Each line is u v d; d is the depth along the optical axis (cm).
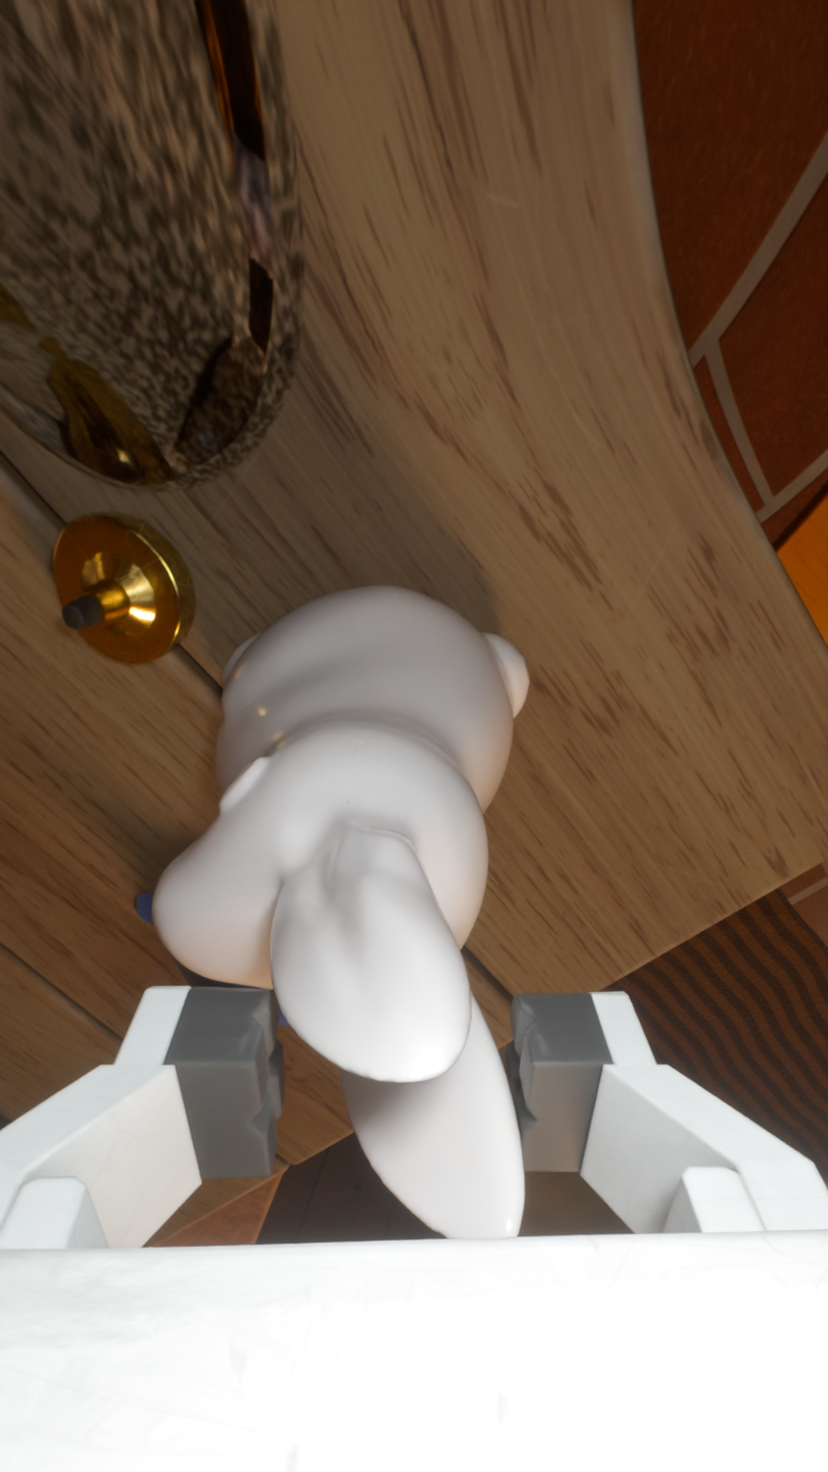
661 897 27.6
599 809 25.7
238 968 13.7
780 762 24.2
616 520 20.4
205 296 16.9
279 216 17.3
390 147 17.5
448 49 17.0
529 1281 5.5
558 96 17.0
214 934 13.3
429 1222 9.0
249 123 16.7
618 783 25.1
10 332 15.2
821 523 79.0
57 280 14.8
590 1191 154.0
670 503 20.0
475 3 16.9
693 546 20.6
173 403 17.9
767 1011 121.2
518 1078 10.2
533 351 18.4
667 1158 8.4
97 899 29.9
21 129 13.8
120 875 29.1
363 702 15.5
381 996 7.7
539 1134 9.5
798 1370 5.1
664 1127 8.3
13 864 29.2
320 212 17.9
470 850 13.5
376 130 17.4
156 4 15.6
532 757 24.9
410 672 16.8
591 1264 5.6
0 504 21.6
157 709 24.9
